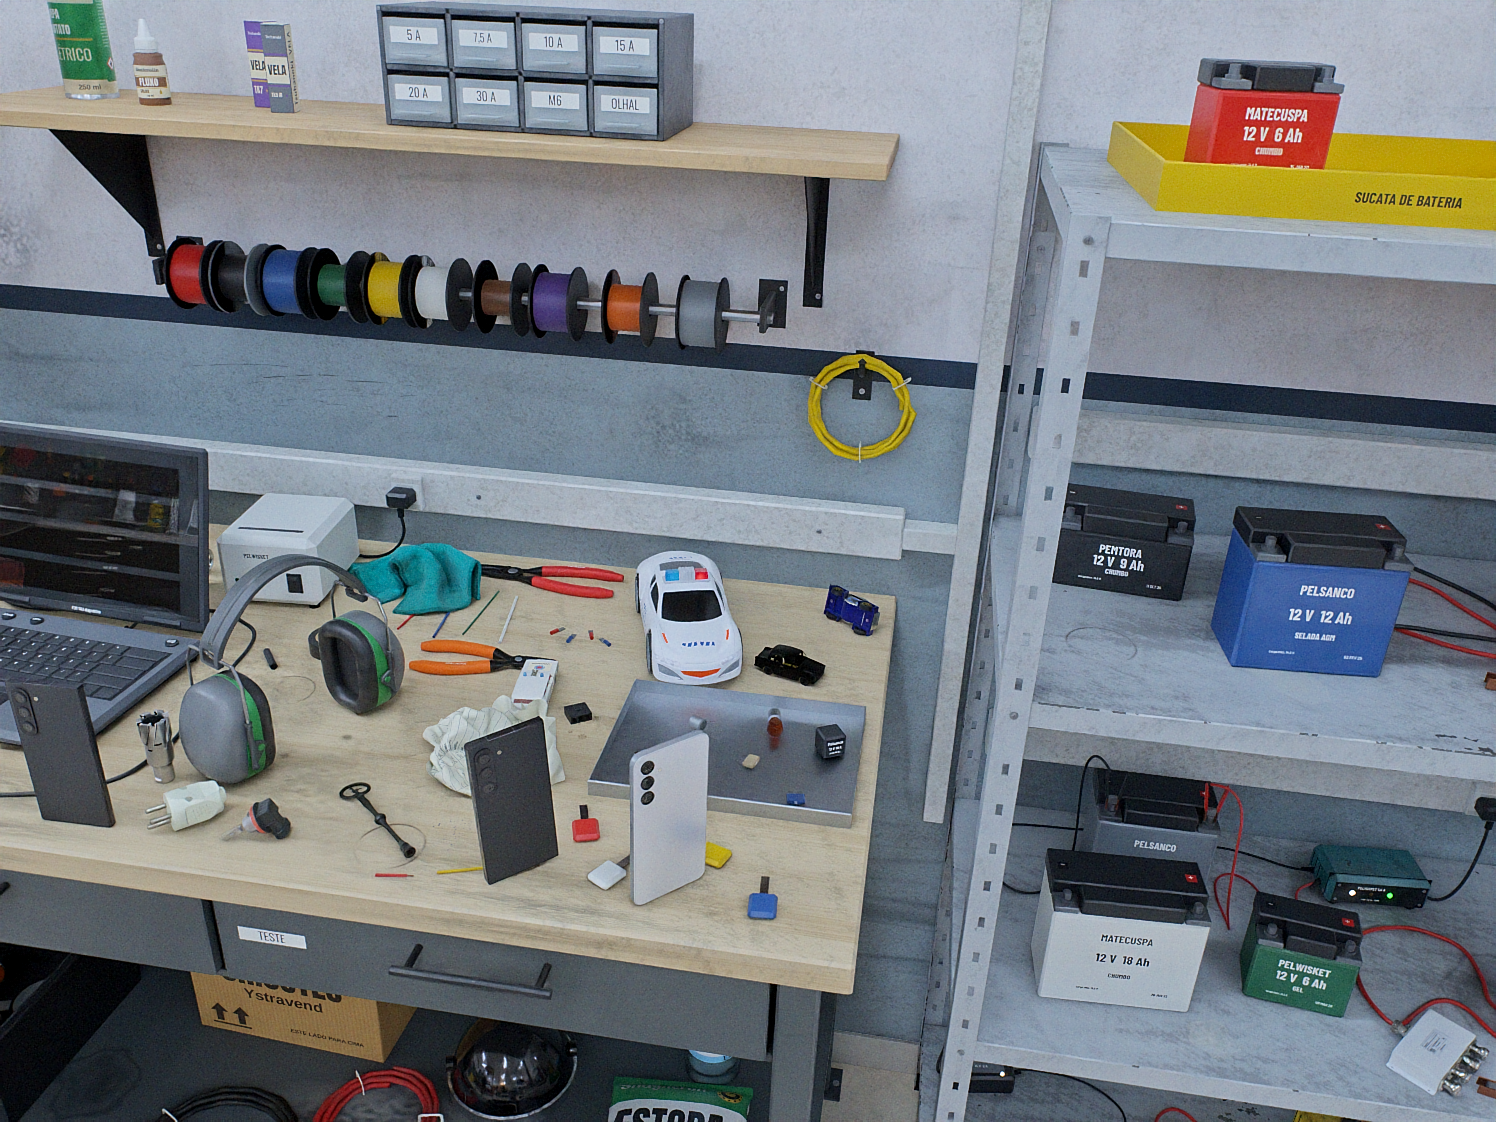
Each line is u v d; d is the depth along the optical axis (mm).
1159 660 1259
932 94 1384
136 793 1220
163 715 1220
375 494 1689
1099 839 1565
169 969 1938
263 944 1202
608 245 1519
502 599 1613
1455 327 1402
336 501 1634
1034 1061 1379
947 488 1587
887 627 1582
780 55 1392
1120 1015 1424
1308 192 1005
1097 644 1285
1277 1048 1389
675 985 1136
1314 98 1119
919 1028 2003
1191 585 1417
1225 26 1308
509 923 1086
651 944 1070
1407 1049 1369
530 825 1116
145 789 1227
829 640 1546
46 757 1142
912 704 1737
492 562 1709
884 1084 2024
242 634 1507
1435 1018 1412
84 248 1636
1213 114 1133
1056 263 1442
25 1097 1688
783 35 1382
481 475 1652
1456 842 1693
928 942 1921
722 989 1129
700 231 1493
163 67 1380
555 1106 1710
